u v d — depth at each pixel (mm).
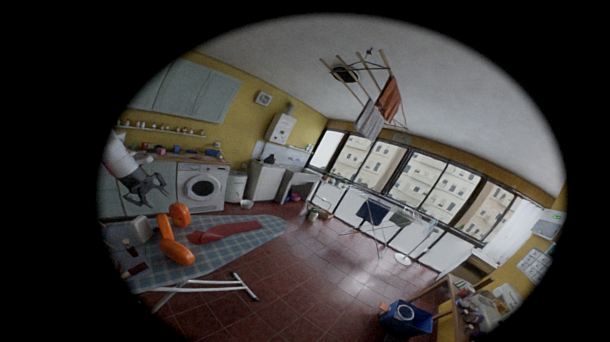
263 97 1514
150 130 770
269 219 704
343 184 2655
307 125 2543
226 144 1672
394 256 2074
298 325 647
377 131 1416
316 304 897
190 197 1215
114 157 104
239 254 412
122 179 139
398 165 2201
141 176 184
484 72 298
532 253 393
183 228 380
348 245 2033
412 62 508
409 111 1279
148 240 245
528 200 1055
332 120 2786
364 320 807
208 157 1328
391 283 1395
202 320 406
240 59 766
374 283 1343
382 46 439
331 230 2332
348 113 2088
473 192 1587
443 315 739
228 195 1878
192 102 818
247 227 564
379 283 1358
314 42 510
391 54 496
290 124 2046
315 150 3111
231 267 964
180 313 367
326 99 1707
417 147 1985
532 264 349
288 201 2903
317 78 1114
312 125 2631
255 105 1569
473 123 869
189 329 299
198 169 1161
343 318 801
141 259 180
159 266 203
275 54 700
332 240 2035
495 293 406
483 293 538
